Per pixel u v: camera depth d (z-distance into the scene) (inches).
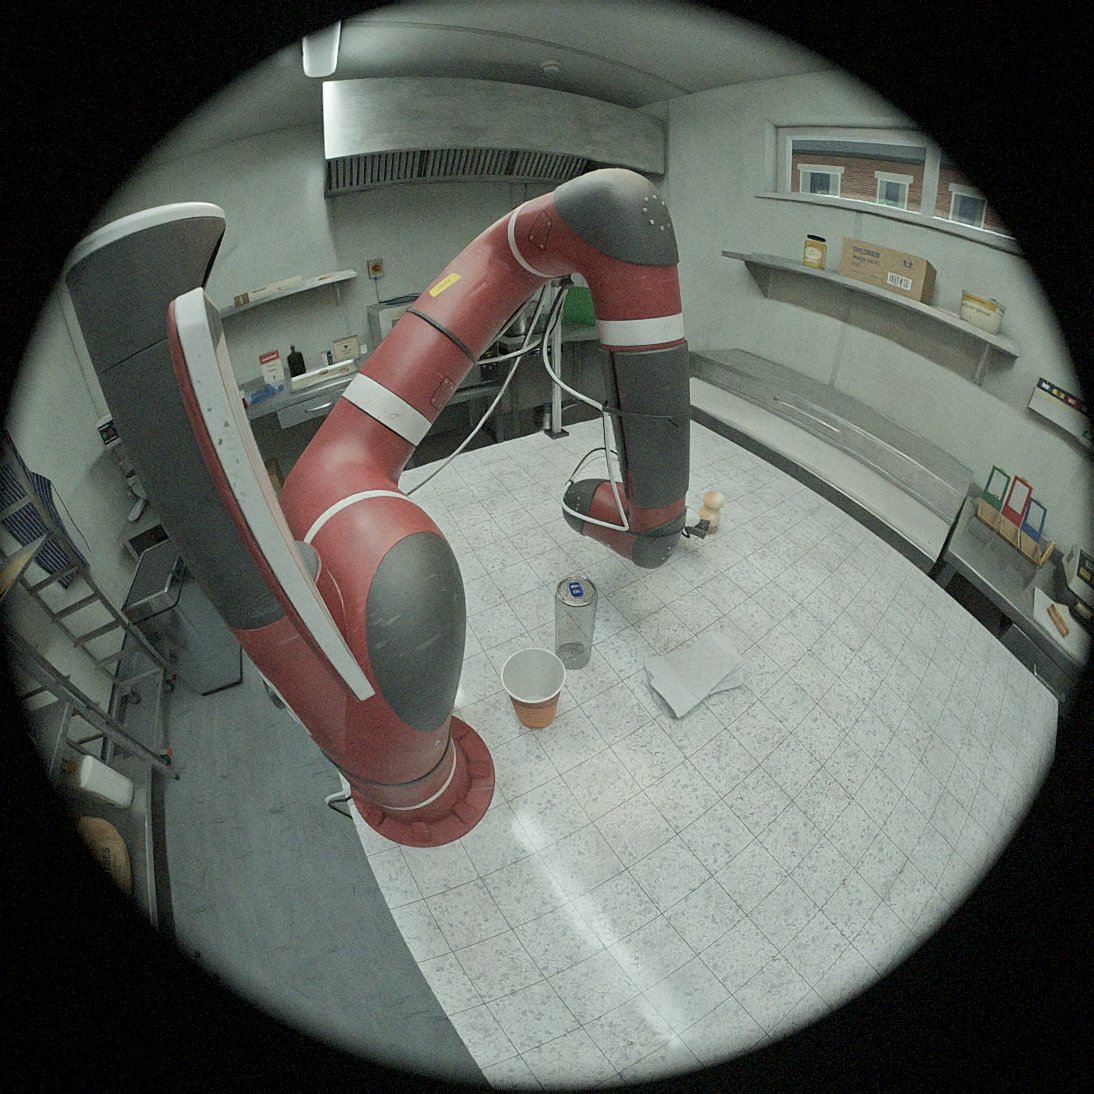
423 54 30.47
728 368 60.04
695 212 64.64
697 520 28.73
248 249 58.24
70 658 33.07
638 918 12.21
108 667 43.59
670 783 17.83
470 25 24.30
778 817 15.25
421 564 10.63
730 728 19.98
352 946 26.14
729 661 22.50
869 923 8.73
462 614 11.31
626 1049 6.62
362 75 32.61
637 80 42.64
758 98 35.20
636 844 15.37
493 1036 7.31
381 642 9.70
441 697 10.68
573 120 48.30
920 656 21.31
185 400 2.43
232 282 60.78
